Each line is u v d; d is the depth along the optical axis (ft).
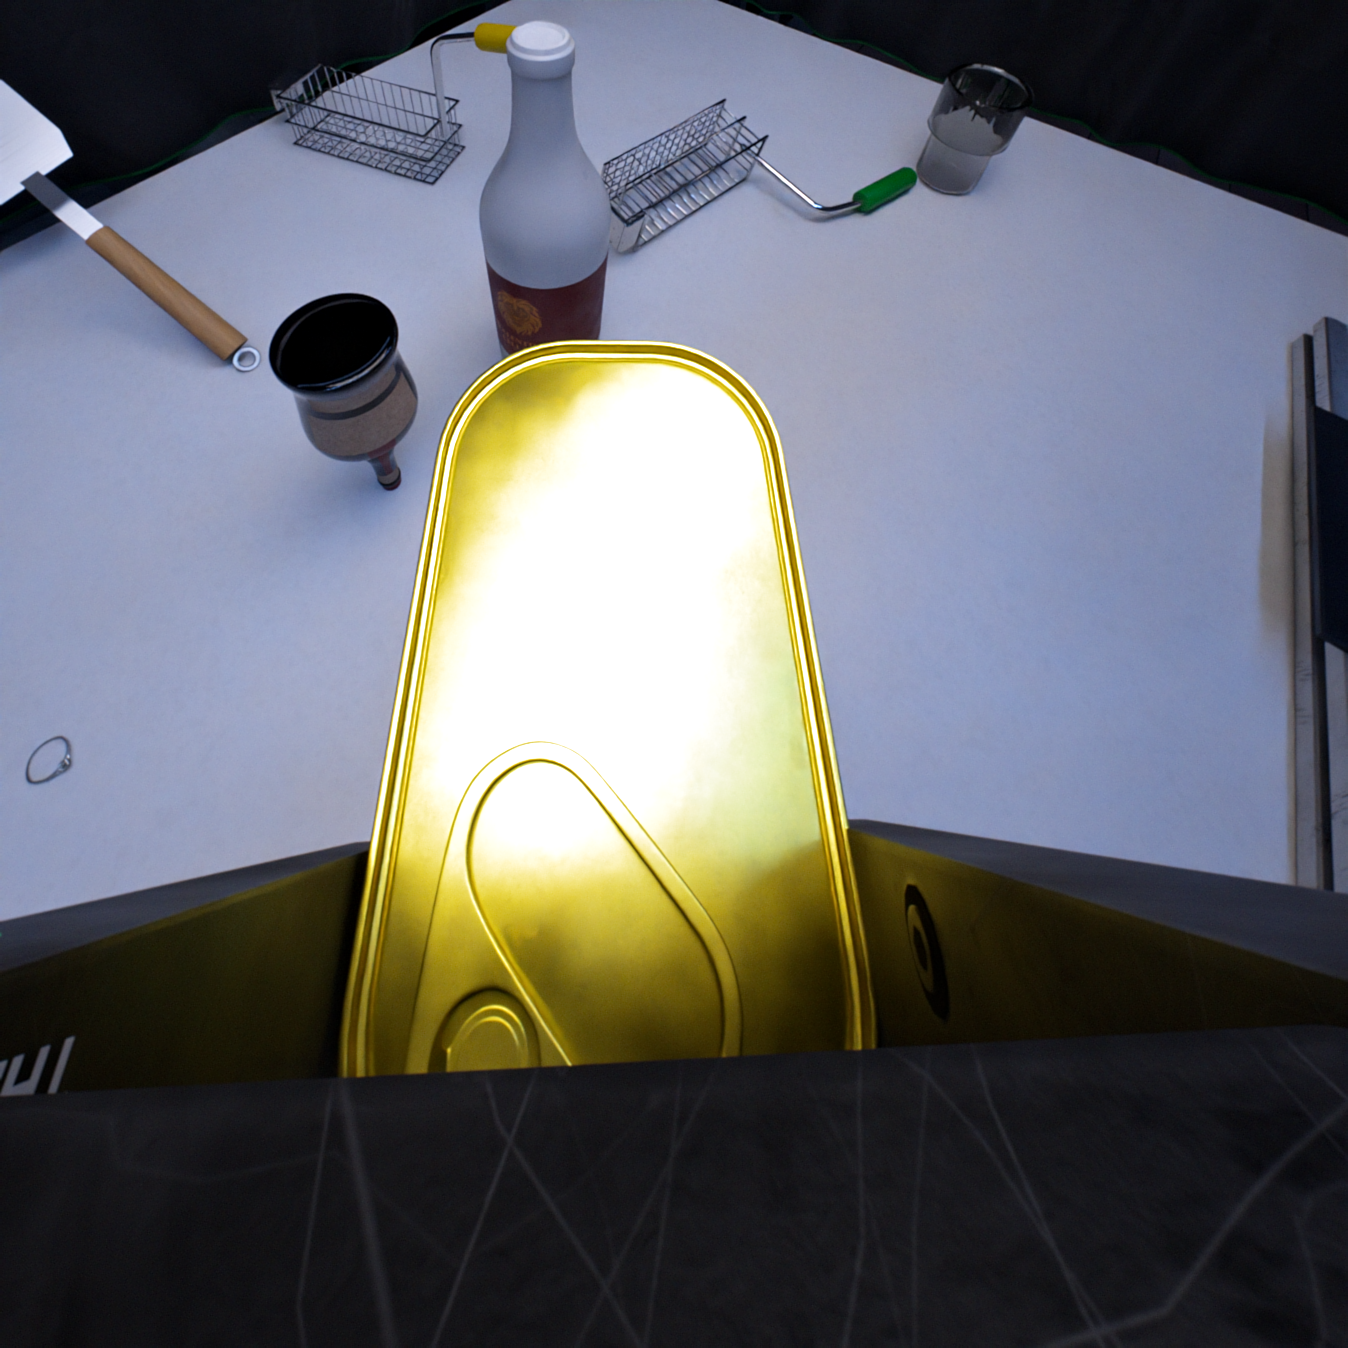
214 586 1.346
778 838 0.279
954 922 0.184
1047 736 1.264
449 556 0.341
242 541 1.409
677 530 0.356
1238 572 1.504
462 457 0.374
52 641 1.263
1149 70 2.464
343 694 1.236
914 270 2.097
